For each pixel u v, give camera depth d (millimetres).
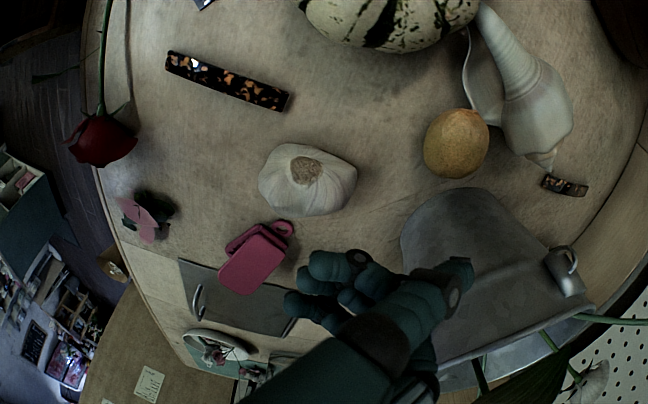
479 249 138
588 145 151
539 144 106
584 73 108
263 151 193
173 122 177
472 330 103
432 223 190
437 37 91
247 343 489
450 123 135
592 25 68
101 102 137
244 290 244
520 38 113
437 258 161
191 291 345
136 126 178
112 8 105
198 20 126
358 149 188
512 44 89
